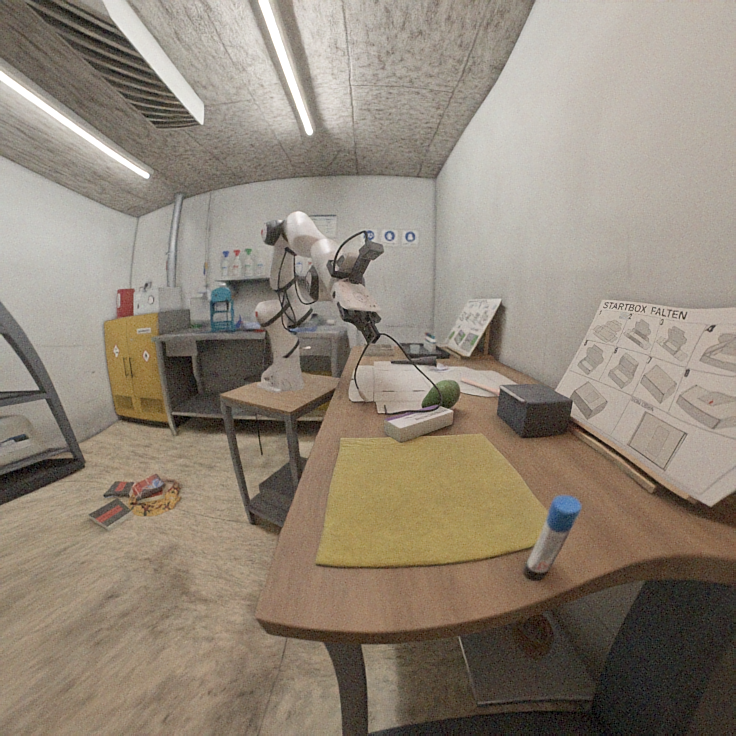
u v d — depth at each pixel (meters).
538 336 0.902
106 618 0.603
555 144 0.611
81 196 1.476
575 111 0.474
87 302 1.561
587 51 0.449
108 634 0.576
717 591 0.248
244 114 1.017
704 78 0.306
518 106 0.719
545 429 0.482
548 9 0.562
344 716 0.266
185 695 0.483
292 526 0.273
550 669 0.412
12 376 1.221
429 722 0.364
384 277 2.428
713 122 0.290
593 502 0.285
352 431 0.517
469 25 0.635
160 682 0.501
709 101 0.297
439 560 0.230
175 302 2.164
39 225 1.317
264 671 0.504
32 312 1.274
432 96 1.031
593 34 0.444
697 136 0.298
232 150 1.446
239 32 0.662
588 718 0.384
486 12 0.616
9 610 0.662
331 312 2.469
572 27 0.490
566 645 0.444
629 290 0.484
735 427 0.212
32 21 0.762
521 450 0.440
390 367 1.042
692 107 0.307
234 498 1.379
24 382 1.250
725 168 0.276
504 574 0.206
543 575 0.188
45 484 1.079
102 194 1.463
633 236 0.429
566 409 0.476
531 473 0.372
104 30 0.687
